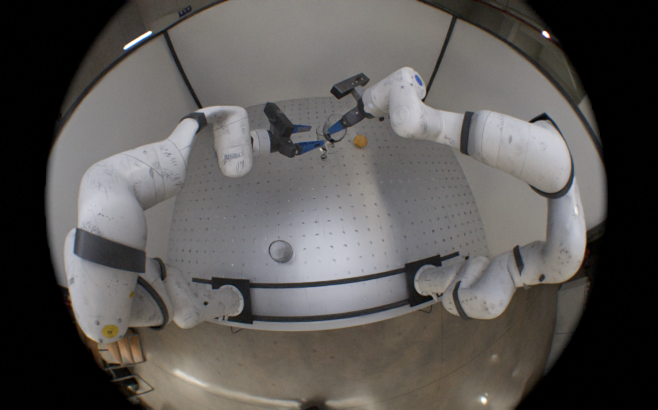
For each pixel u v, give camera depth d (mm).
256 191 738
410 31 572
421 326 1102
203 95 818
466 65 526
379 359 993
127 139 342
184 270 568
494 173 565
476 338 931
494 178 568
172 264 572
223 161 277
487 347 830
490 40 282
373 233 665
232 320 482
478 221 678
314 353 1036
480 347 860
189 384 649
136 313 108
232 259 610
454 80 669
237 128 267
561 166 55
